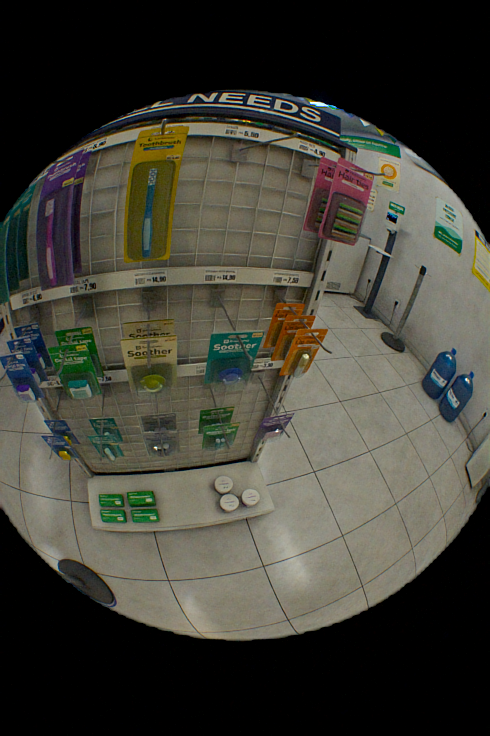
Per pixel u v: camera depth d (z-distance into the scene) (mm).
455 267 1458
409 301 2011
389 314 2555
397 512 995
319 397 1610
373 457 1292
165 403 697
